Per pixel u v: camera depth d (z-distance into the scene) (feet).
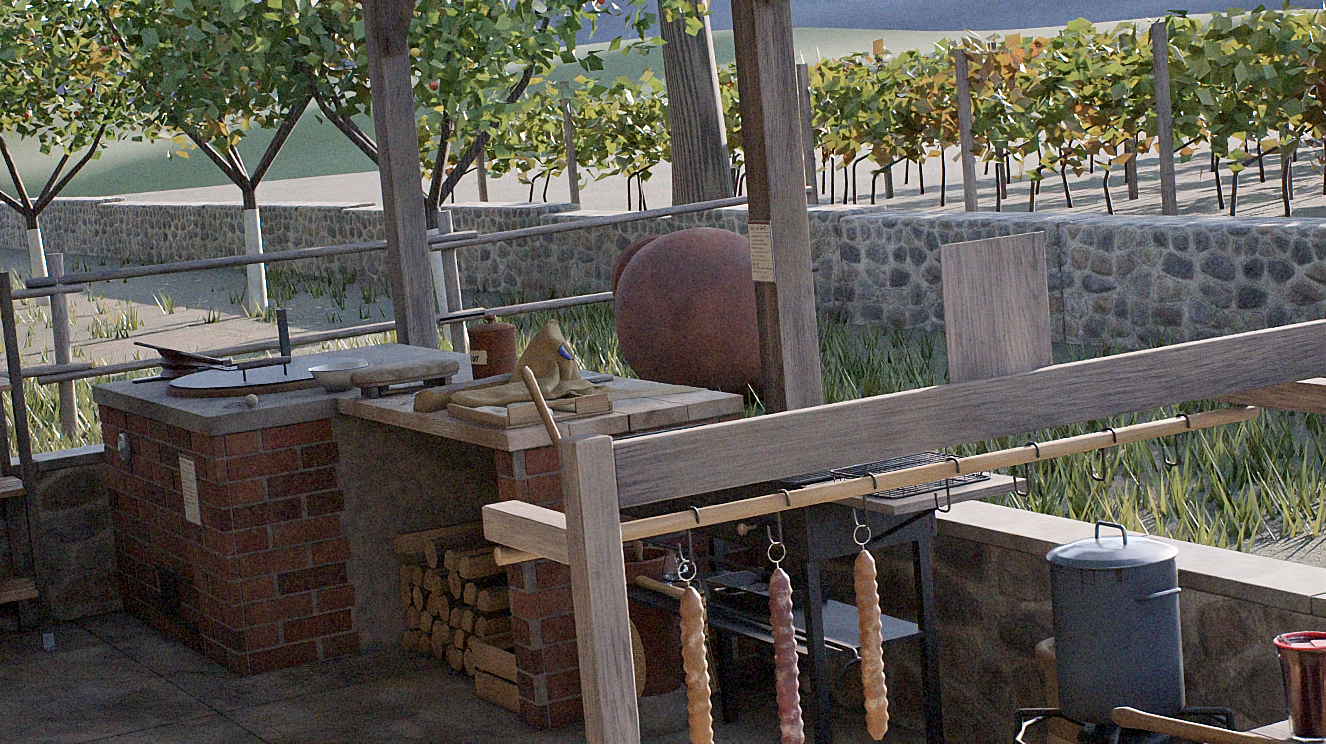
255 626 23.369
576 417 20.517
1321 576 15.558
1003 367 8.907
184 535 24.386
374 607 23.980
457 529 23.819
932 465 9.584
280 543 23.419
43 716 22.516
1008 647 18.083
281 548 23.445
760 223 20.572
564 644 20.445
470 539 22.937
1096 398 9.044
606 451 8.004
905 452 8.624
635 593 19.422
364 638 23.950
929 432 8.670
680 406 20.763
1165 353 9.197
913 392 8.631
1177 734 11.817
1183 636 16.230
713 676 17.680
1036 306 8.964
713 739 19.711
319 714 21.673
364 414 22.913
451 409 21.341
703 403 20.890
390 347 27.895
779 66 20.363
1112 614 14.058
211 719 21.840
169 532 24.897
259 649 23.407
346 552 23.768
